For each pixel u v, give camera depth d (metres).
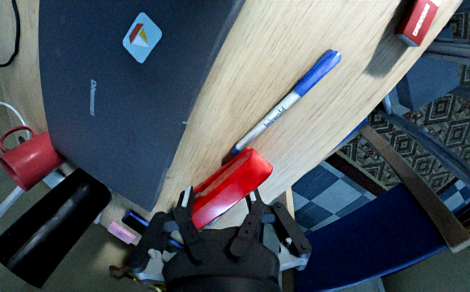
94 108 0.172
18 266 0.119
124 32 0.125
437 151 0.418
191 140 0.200
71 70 0.152
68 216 0.204
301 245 0.110
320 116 0.161
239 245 0.108
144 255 0.104
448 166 0.377
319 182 1.137
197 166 0.219
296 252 0.110
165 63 0.135
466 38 0.517
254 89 0.159
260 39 0.137
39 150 0.224
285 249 0.117
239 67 0.151
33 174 0.209
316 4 0.115
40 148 0.227
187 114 0.167
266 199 0.229
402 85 0.563
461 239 0.136
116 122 0.176
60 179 0.307
